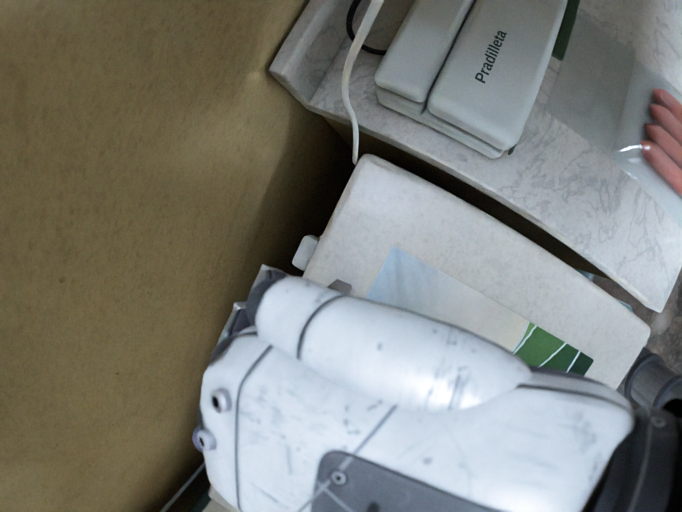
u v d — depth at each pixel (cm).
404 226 37.4
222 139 27.2
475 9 22.2
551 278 34.1
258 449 5.7
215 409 6.1
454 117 25.5
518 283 35.2
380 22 31.2
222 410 6.0
